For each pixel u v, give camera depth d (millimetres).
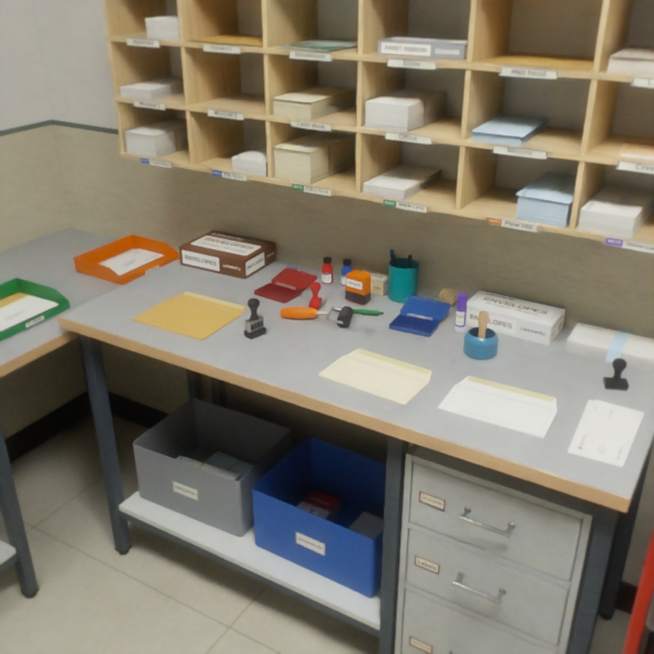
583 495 1364
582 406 1584
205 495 2142
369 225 2112
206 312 1979
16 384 2735
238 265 2175
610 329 1871
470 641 1723
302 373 1705
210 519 2175
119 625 2119
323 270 2137
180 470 2152
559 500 1468
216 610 2167
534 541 1520
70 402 2970
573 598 1526
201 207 2407
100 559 2347
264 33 1774
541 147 1565
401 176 1855
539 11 1665
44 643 2064
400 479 1639
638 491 1926
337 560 1954
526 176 1822
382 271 2149
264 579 2040
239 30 2074
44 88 2550
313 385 1658
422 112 1736
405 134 1686
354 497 2246
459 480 1558
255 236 2339
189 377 2652
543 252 1883
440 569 1684
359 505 2248
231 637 2082
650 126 1640
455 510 1595
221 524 2159
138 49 2116
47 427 2895
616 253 1791
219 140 2113
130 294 2091
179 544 2184
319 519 1930
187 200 2426
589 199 1641
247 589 2238
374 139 1813
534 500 1482
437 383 1667
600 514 1414
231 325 1921
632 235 1538
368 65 1705
